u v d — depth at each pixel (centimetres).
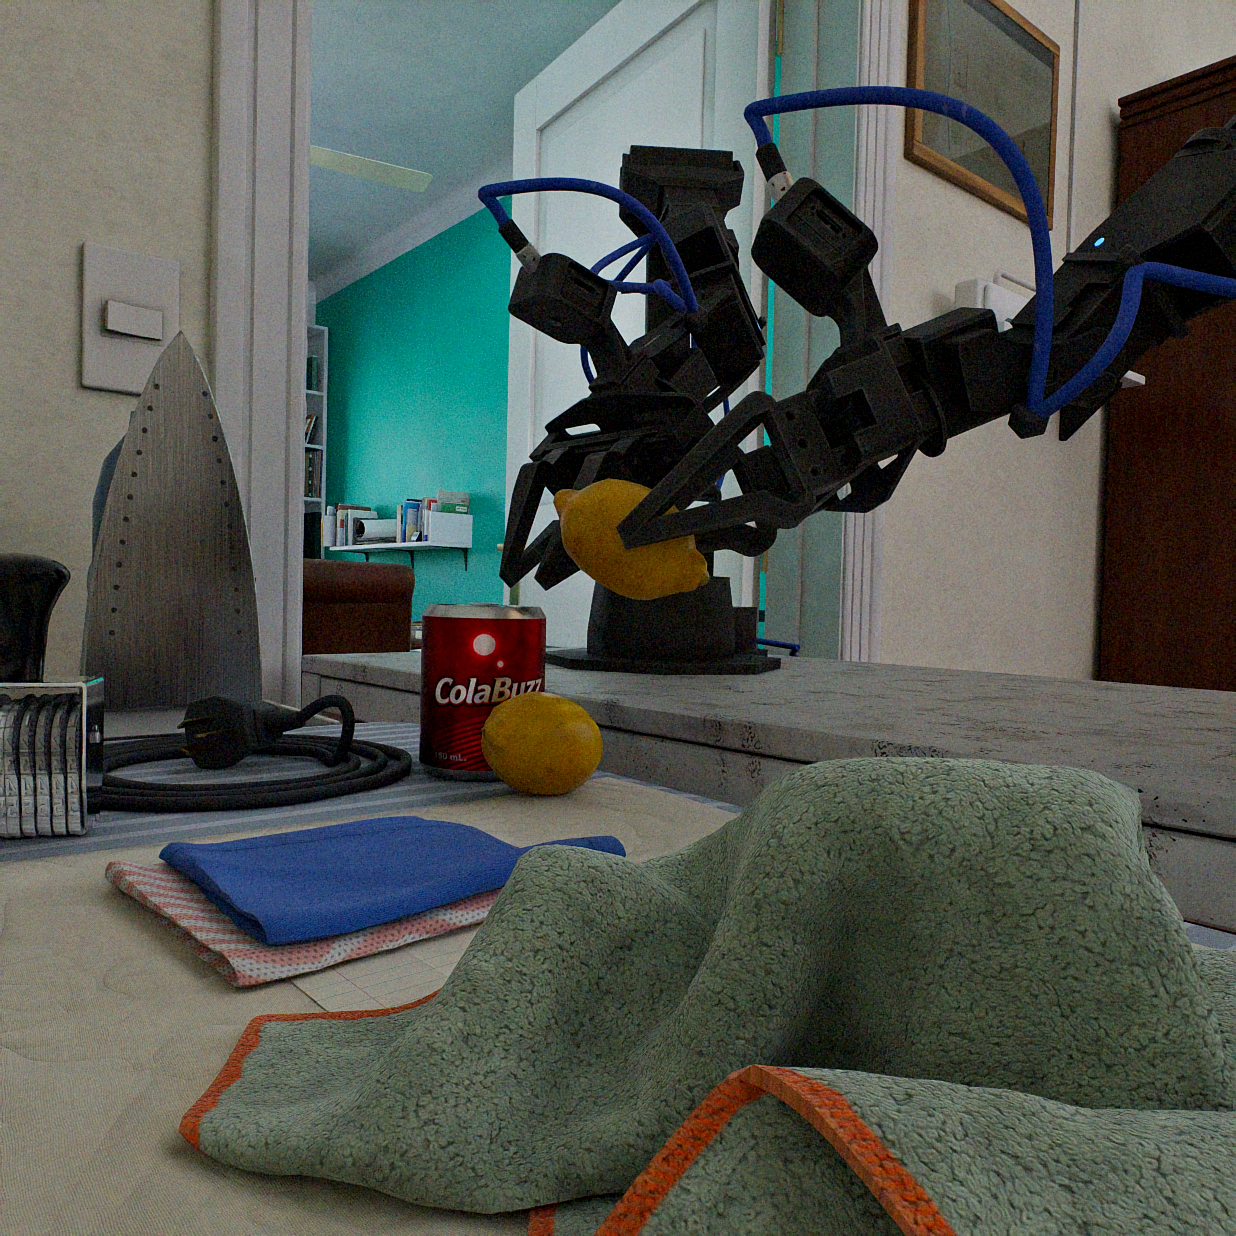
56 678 36.3
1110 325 39.7
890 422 34.3
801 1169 11.3
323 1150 14.8
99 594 60.6
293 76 88.2
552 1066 15.9
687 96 167.4
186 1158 15.8
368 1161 14.5
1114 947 12.8
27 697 35.7
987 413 40.9
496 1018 15.8
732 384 59.8
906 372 41.2
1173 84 184.7
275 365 87.9
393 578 166.1
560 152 203.5
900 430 34.3
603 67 188.8
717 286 58.7
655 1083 15.0
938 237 157.4
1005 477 173.9
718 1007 14.6
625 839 37.2
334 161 343.0
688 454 37.5
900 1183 10.1
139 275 80.4
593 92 194.1
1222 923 33.4
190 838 36.4
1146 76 205.6
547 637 205.8
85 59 78.0
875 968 15.1
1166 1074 12.2
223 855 30.3
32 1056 19.0
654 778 54.2
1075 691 70.5
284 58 87.4
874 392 34.4
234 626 66.1
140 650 62.3
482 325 454.0
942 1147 10.5
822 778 15.3
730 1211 11.0
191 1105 17.4
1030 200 37.1
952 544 163.5
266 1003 21.9
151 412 62.2
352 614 168.6
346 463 576.3
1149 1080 12.3
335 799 43.7
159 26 81.4
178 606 63.7
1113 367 40.1
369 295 551.7
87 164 78.3
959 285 153.9
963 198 161.7
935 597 160.7
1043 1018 13.2
